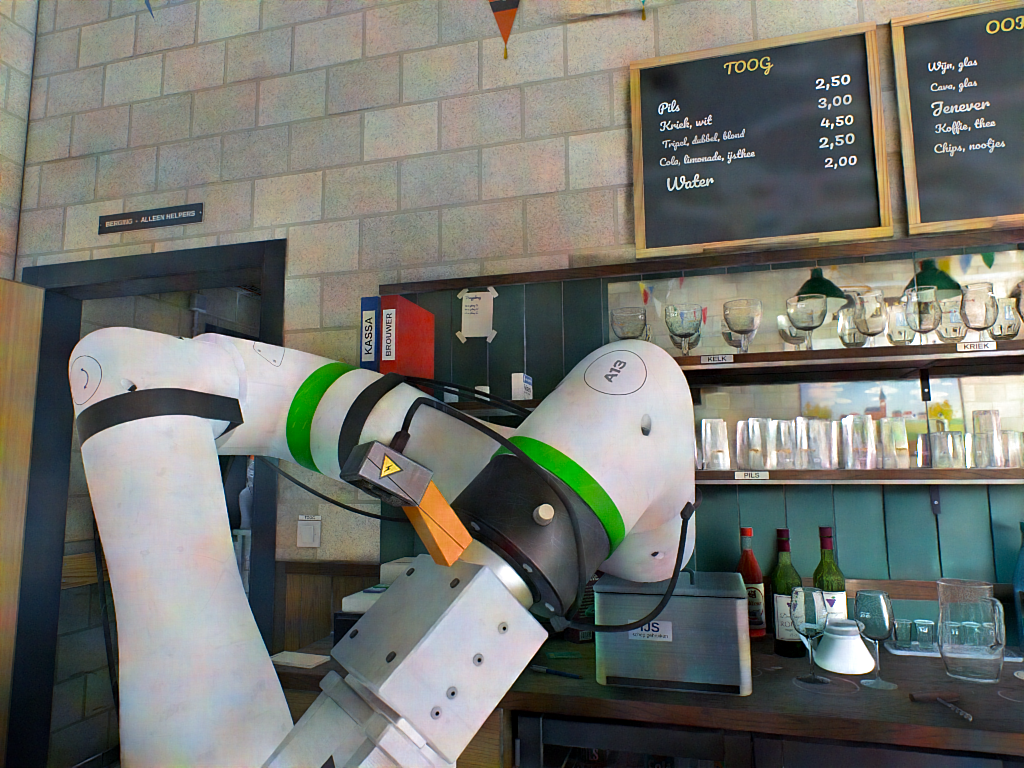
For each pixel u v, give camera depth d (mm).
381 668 350
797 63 2031
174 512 545
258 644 550
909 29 1957
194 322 3766
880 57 1979
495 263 2225
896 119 1946
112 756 3142
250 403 659
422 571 427
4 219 2765
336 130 2456
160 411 570
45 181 2811
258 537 2329
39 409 2717
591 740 1338
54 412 2780
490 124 2292
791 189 1991
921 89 1928
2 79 2782
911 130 1914
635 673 1411
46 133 2843
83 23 2865
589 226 2155
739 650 1364
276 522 2323
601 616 1445
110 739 3143
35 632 2661
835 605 1668
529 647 374
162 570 527
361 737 602
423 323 2139
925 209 1887
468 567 383
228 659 516
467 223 2270
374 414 660
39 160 2835
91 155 2764
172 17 2736
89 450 559
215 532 564
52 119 2844
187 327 3732
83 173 2760
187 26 2708
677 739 1296
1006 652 1631
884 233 1900
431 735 340
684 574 1580
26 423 2615
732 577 1533
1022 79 1861
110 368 571
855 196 1940
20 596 2609
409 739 327
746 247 1981
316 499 2296
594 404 442
